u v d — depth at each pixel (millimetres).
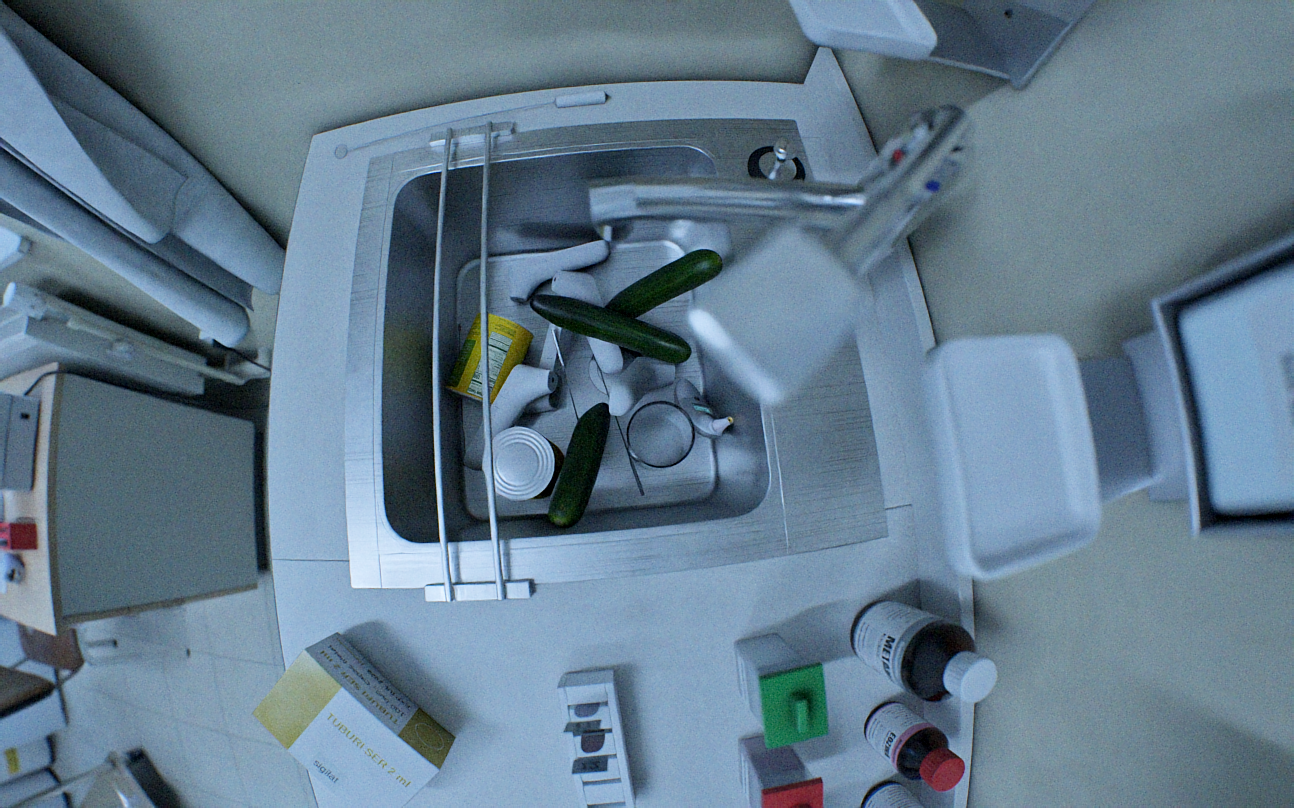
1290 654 71
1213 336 92
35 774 789
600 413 552
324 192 441
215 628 1137
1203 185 114
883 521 384
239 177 496
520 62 436
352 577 364
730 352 105
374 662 351
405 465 429
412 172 443
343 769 270
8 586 446
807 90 476
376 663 351
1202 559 128
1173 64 106
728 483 522
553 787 334
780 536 380
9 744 631
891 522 385
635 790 335
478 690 350
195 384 961
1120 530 184
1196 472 100
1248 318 77
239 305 642
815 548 378
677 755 343
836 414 402
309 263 423
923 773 257
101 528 625
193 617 1138
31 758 777
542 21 387
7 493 485
